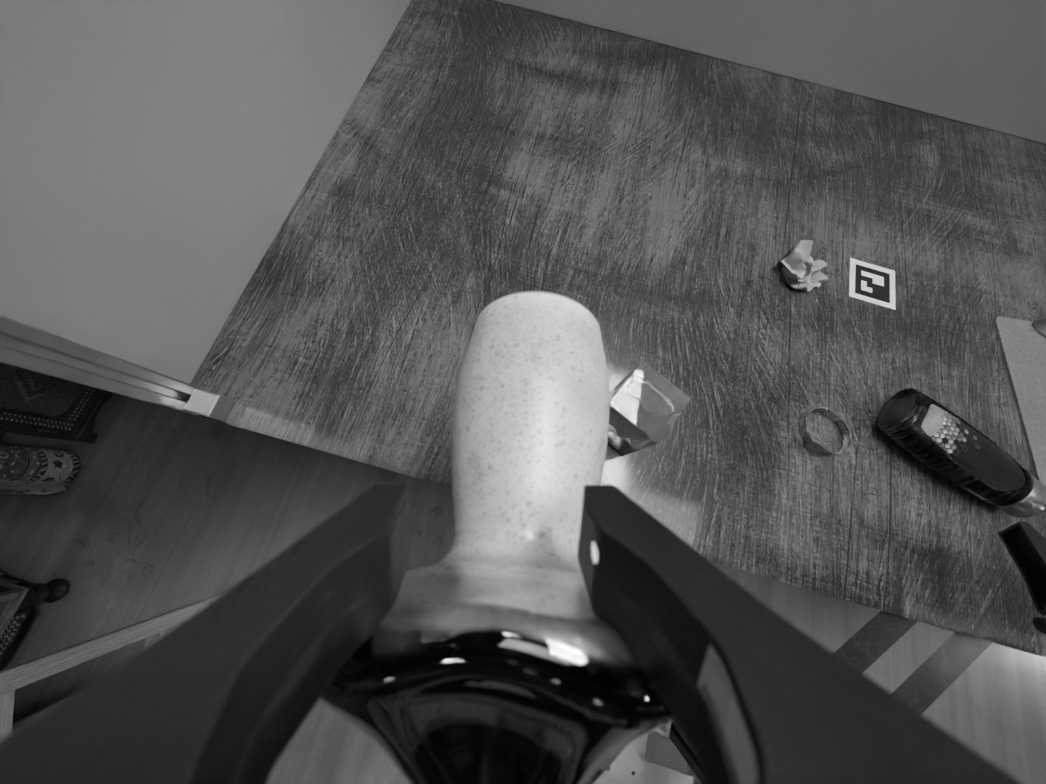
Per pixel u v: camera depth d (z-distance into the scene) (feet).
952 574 1.437
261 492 3.755
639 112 2.053
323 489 3.800
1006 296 1.845
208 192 1.324
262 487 3.769
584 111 2.028
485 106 1.992
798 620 3.727
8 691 1.845
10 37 0.806
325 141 1.824
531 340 0.552
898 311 1.777
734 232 1.853
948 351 1.730
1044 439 1.619
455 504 0.525
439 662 0.269
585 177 1.894
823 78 2.179
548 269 1.721
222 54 1.243
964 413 1.642
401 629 0.282
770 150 2.032
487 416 0.514
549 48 2.156
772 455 1.530
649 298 1.710
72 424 3.559
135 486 3.697
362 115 1.919
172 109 1.144
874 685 0.182
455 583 0.347
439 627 0.279
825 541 1.443
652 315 1.685
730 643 0.201
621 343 1.635
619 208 1.850
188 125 1.200
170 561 3.528
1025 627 1.398
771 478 1.502
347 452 1.426
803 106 2.151
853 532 1.460
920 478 1.542
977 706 3.606
